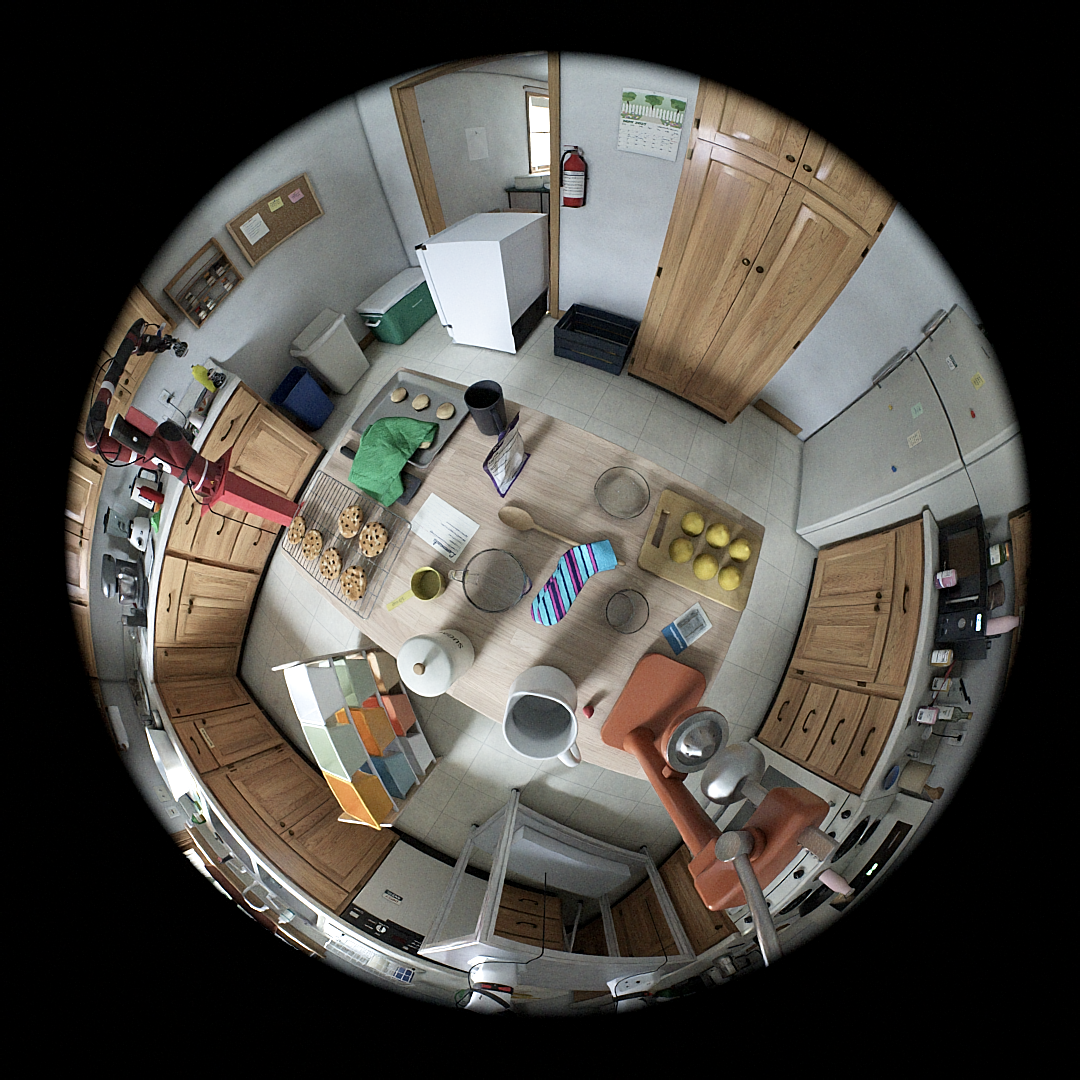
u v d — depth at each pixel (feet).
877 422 2.413
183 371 1.543
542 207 6.915
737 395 3.942
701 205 1.462
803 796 0.373
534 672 1.523
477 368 5.389
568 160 1.761
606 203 2.587
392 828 3.126
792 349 2.573
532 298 4.745
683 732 1.099
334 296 3.945
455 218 4.901
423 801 3.426
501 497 2.079
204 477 1.795
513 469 2.015
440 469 2.143
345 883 1.179
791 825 0.300
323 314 3.677
